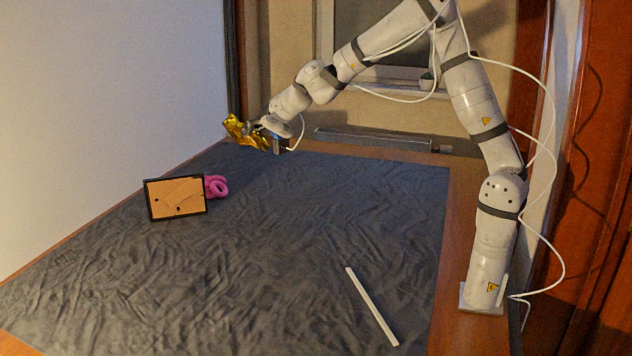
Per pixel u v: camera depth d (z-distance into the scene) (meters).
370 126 2.564
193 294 1.008
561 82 1.026
